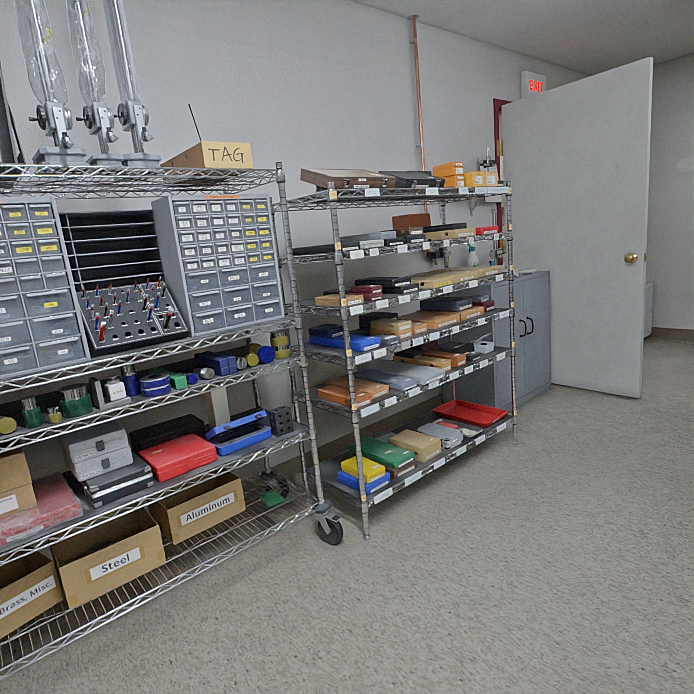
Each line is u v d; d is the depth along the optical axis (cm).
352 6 260.5
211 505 188.2
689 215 434.3
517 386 327.1
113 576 158.5
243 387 240.6
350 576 181.4
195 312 161.2
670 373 367.6
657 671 131.5
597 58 396.4
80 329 137.0
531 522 202.6
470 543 193.2
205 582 186.5
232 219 166.7
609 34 346.3
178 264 156.9
